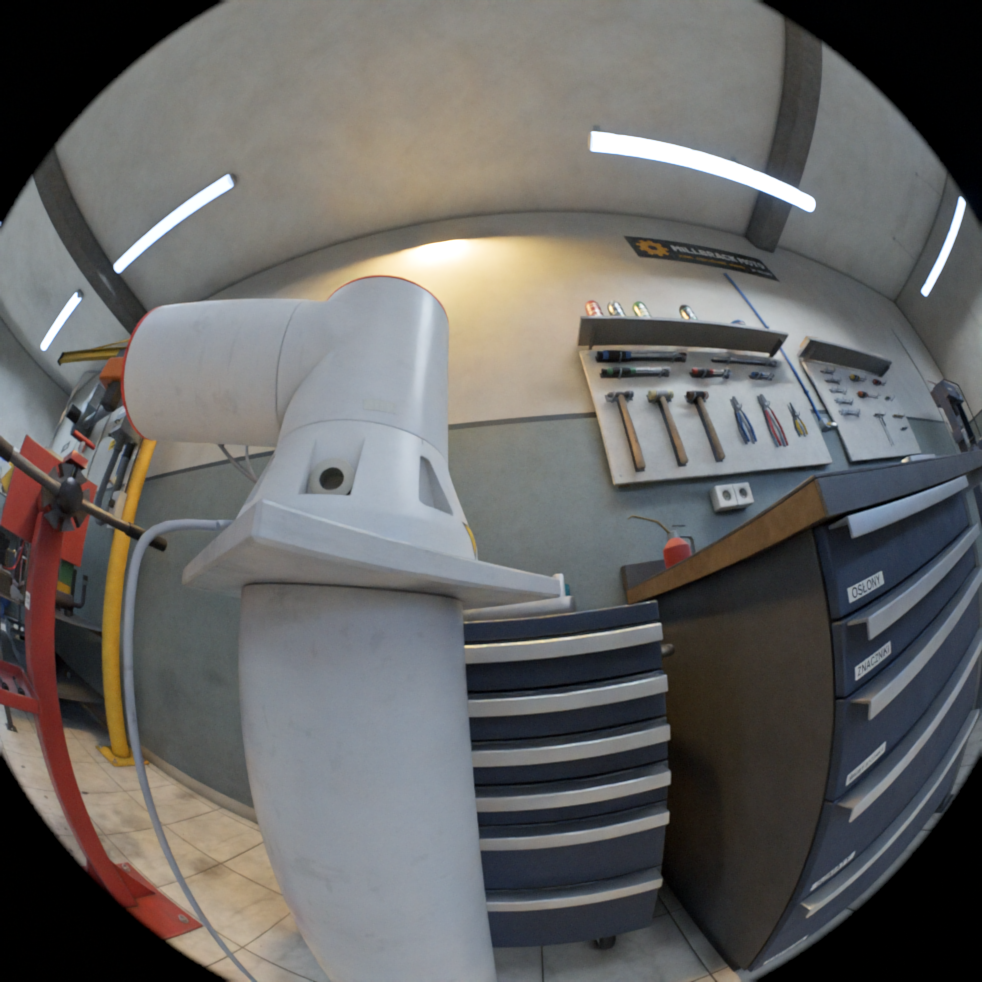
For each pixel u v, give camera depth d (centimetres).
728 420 111.2
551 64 88.8
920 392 116.2
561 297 149.0
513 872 30.1
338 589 12.9
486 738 40.9
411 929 6.1
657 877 24.5
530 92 110.2
